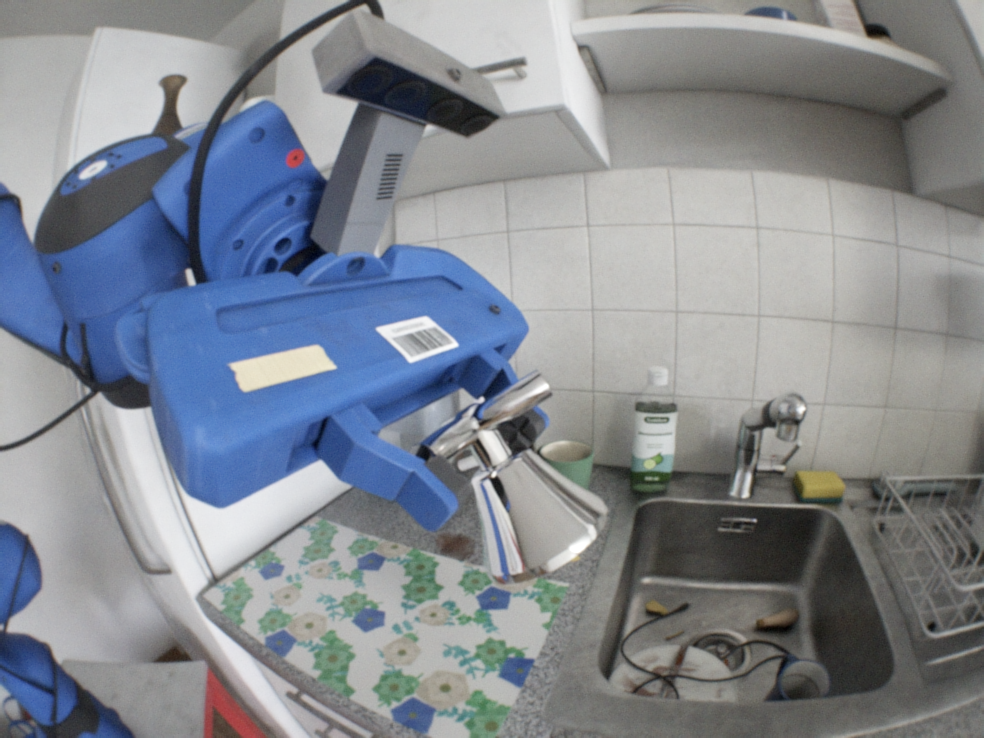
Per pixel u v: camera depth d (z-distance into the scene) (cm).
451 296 21.5
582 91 42.2
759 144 50.0
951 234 34.1
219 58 77.8
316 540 58.6
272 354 11.9
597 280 69.2
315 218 17.6
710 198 56.7
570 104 35.8
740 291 58.9
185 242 13.4
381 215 16.8
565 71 34.6
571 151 51.7
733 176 53.6
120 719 29.4
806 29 24.5
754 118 48.7
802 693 32.2
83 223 11.7
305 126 47.6
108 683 35.2
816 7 24.6
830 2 21.3
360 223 16.1
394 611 44.2
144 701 35.3
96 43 39.8
